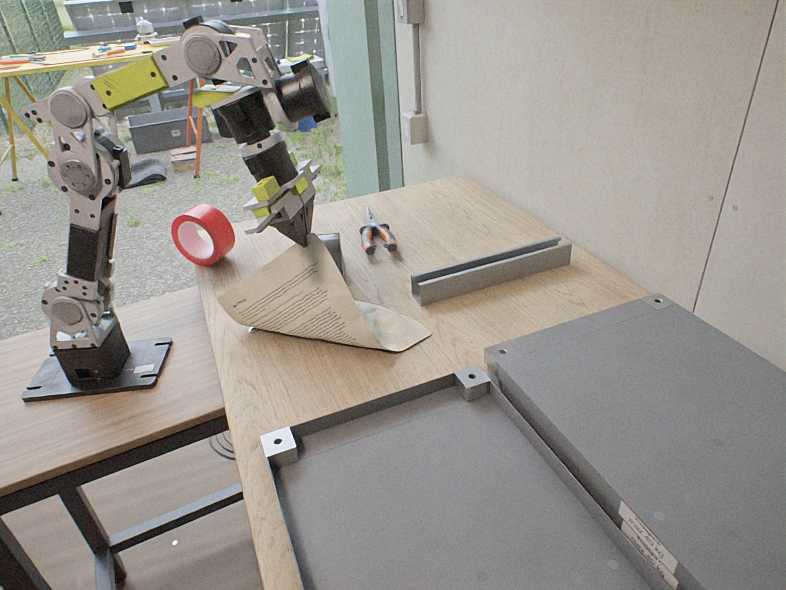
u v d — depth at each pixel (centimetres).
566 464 63.2
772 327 75.1
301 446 68.8
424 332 86.6
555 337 76.2
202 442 178.9
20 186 400.1
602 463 57.9
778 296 73.1
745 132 71.6
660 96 82.4
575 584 52.3
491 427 69.5
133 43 369.8
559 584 52.4
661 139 84.3
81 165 71.3
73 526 155.2
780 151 68.0
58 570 144.2
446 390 75.7
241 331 90.7
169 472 169.3
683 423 61.8
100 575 127.6
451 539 57.0
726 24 70.3
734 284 78.9
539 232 113.7
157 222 330.4
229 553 145.3
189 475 167.9
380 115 193.8
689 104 78.2
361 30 187.2
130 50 362.6
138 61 65.3
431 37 144.5
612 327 77.3
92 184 73.0
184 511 140.9
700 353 71.5
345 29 223.9
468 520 58.7
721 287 81.0
